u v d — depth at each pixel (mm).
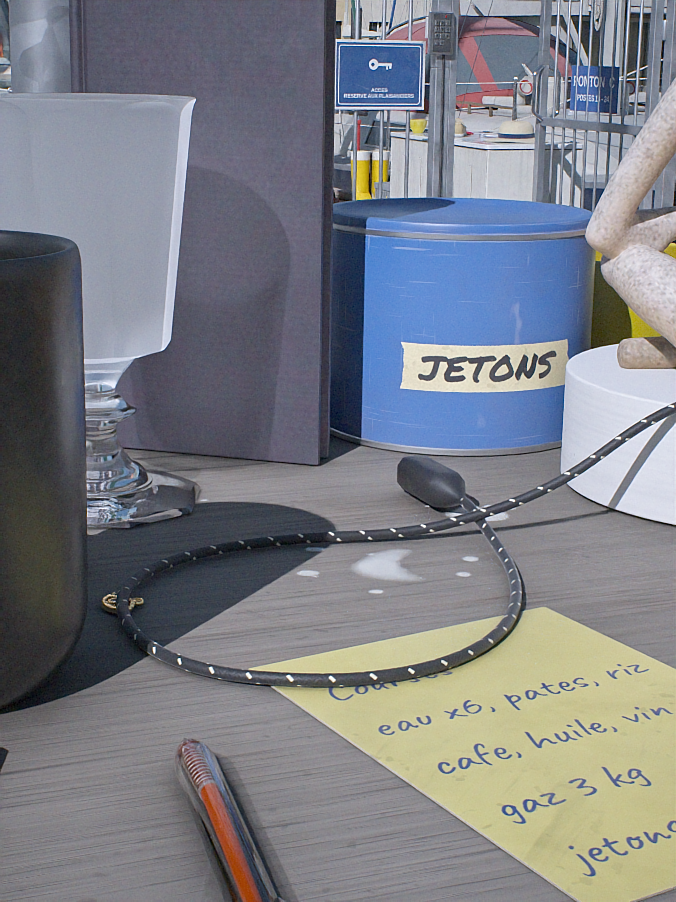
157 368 668
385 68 6061
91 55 645
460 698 422
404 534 557
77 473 409
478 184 7662
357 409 692
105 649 455
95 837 347
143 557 537
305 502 606
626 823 355
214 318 656
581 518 591
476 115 11252
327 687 428
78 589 417
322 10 613
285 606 492
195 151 641
